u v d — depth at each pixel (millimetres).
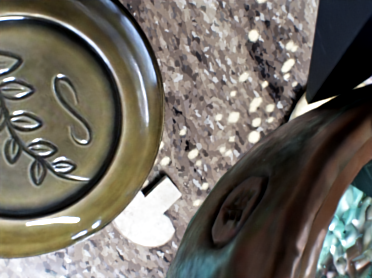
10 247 240
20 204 235
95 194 243
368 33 94
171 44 330
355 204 136
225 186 114
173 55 332
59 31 226
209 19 334
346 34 96
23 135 230
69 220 243
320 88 115
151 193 339
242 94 351
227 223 102
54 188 239
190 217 357
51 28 225
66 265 337
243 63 347
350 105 102
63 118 234
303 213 85
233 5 337
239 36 342
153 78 246
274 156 104
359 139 93
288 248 83
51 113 232
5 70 223
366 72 117
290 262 82
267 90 355
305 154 95
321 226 87
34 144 233
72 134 237
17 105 227
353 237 135
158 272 357
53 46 227
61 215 241
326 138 93
